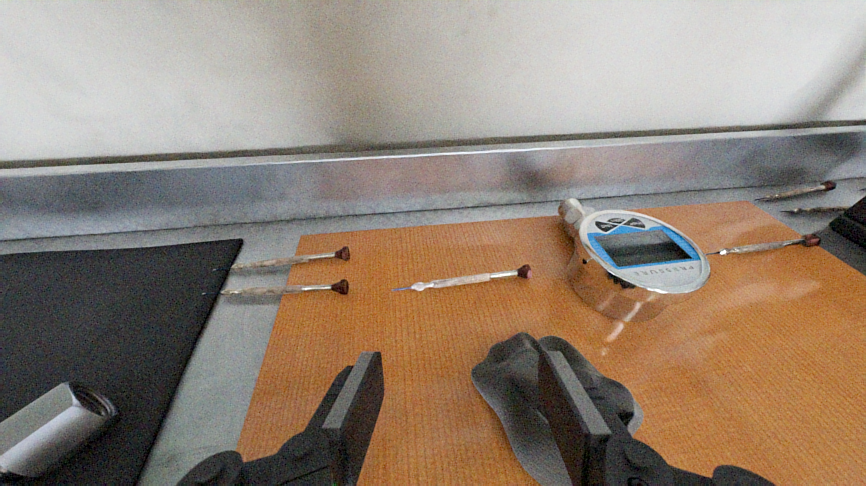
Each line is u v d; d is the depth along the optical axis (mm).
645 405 149
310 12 181
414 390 154
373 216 266
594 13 201
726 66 240
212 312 191
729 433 141
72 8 167
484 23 197
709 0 205
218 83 202
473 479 127
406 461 132
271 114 220
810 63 248
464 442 137
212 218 248
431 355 168
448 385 156
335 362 164
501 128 253
